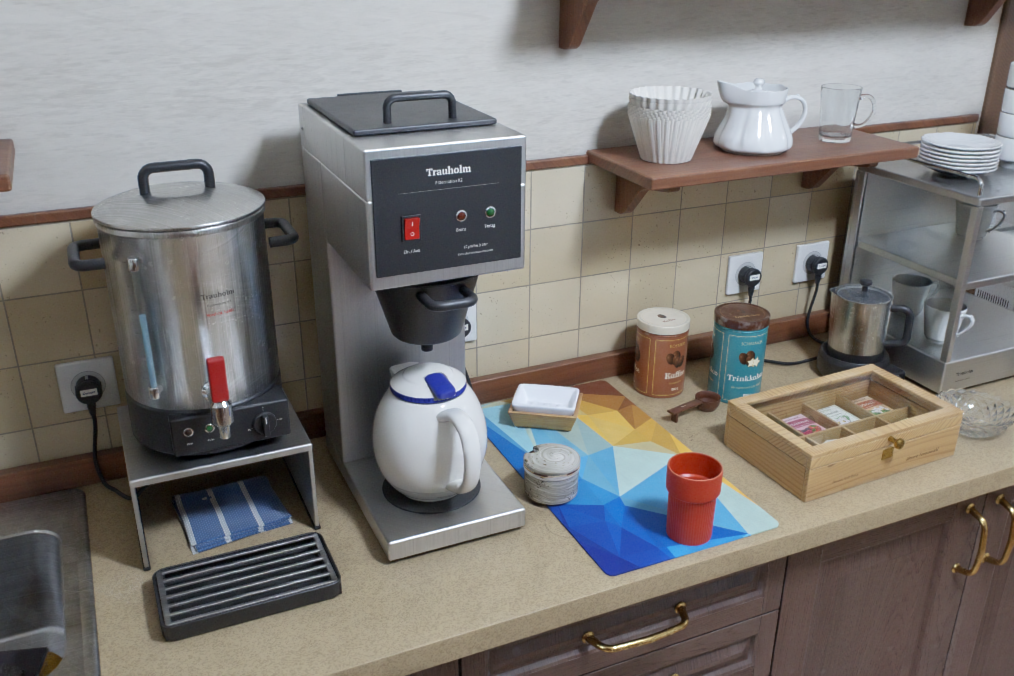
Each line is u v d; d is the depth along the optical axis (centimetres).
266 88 145.7
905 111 201.2
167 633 120.5
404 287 125.6
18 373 145.5
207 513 146.4
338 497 151.6
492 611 126.9
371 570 134.7
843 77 191.0
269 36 143.1
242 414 131.9
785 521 145.9
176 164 126.1
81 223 141.2
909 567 166.3
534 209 172.1
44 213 138.3
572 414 168.9
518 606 127.8
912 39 194.7
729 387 179.6
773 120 166.6
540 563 136.3
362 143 115.7
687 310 195.8
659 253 187.4
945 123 205.6
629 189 172.3
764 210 194.3
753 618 153.4
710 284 195.7
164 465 131.9
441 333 131.7
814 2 181.4
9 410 147.0
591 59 166.5
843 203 202.6
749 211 192.8
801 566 153.4
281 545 136.3
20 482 149.6
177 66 139.4
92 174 140.1
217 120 144.5
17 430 148.6
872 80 194.4
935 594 172.9
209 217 121.4
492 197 121.6
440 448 135.4
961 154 176.2
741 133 167.4
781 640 158.6
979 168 176.2
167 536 141.9
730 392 179.9
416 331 130.8
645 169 159.2
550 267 178.1
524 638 133.6
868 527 150.3
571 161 171.1
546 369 183.8
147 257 120.5
